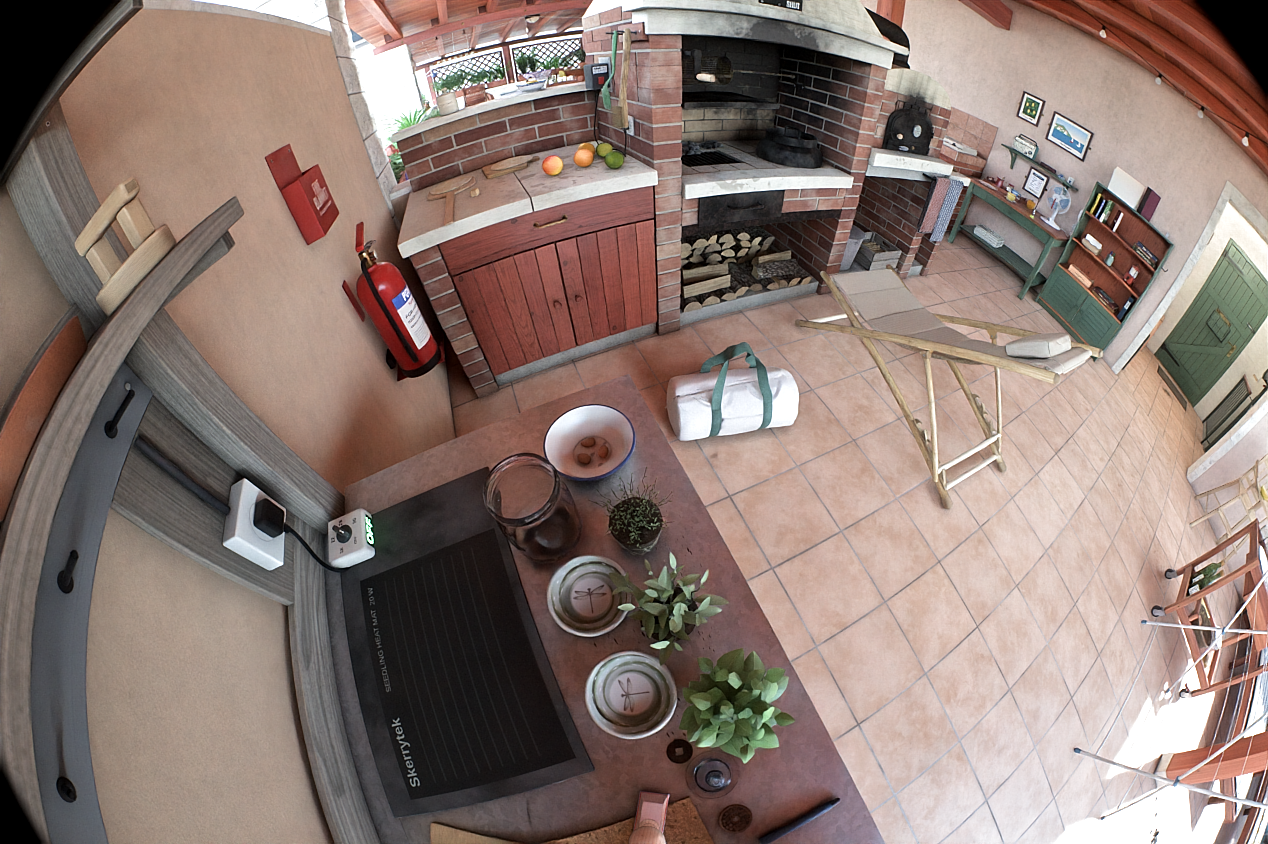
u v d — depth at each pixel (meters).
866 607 1.272
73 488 0.083
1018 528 1.374
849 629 1.237
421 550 0.483
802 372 1.862
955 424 1.685
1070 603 1.151
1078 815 0.612
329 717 0.337
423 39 2.582
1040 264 2.050
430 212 1.201
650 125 1.128
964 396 1.784
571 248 1.430
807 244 2.090
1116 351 1.904
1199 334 1.479
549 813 0.324
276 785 0.214
